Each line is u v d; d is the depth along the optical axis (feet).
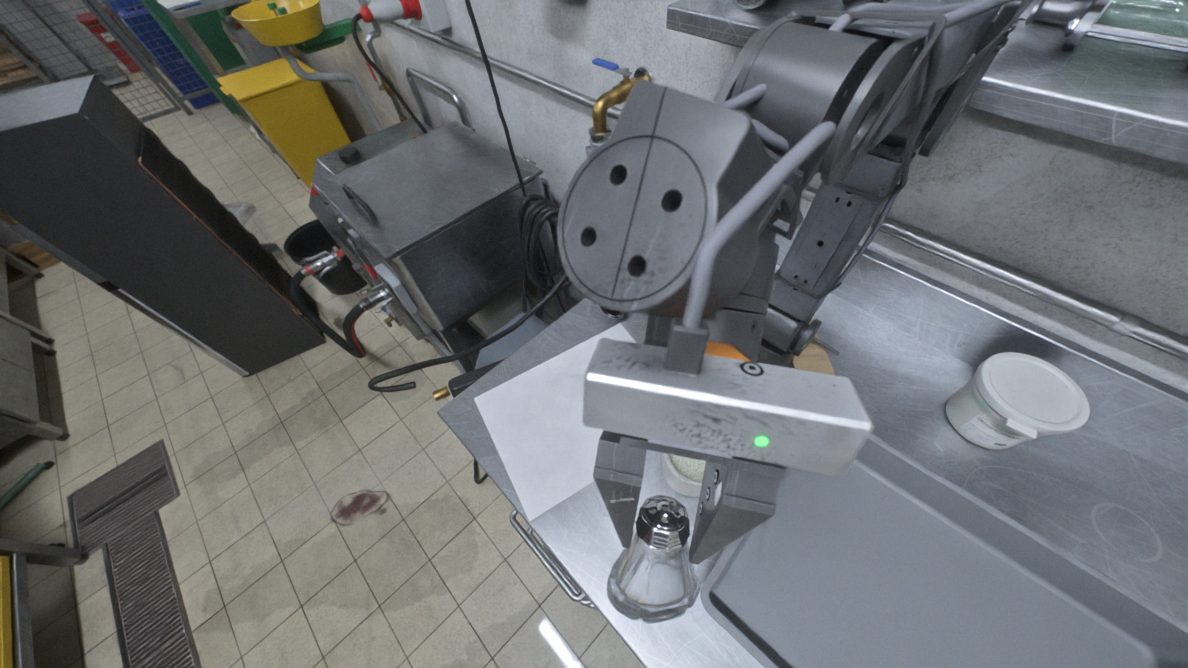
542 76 3.259
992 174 1.643
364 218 3.215
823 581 1.527
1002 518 1.457
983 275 1.882
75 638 4.062
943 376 2.022
